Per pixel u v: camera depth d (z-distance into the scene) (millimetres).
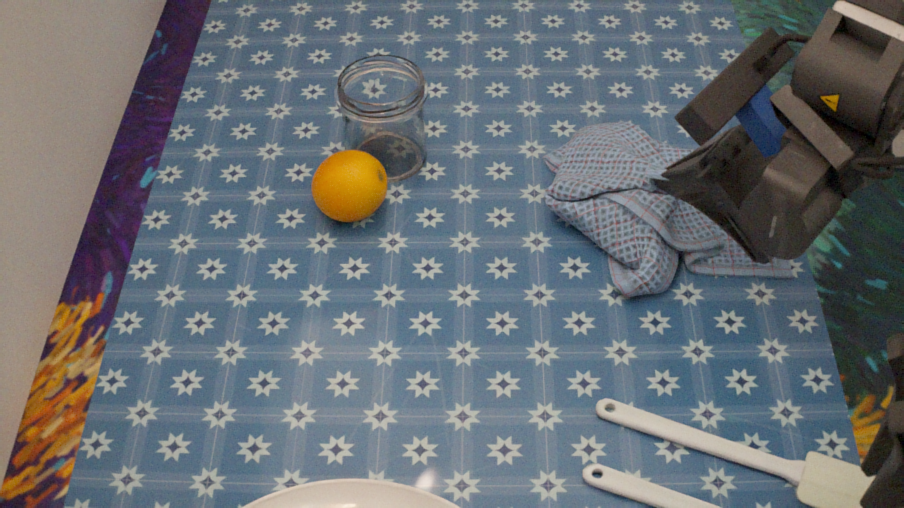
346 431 874
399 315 957
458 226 1031
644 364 915
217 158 1106
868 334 932
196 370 919
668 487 832
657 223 960
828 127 762
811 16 1271
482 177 1077
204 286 985
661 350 925
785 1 1293
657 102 1155
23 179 893
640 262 971
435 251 1010
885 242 1009
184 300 973
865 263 991
